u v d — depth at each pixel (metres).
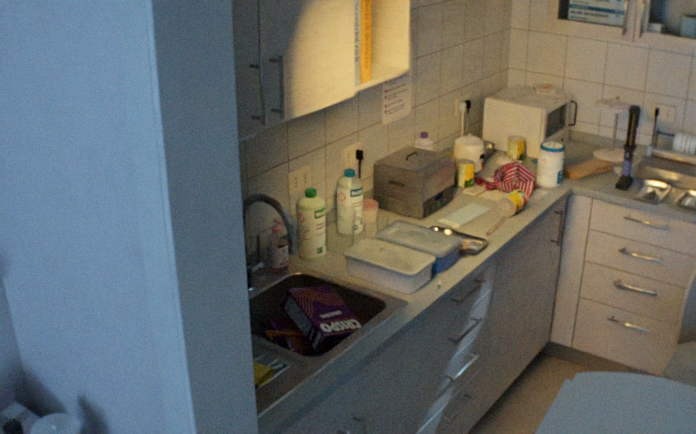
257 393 1.927
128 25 1.187
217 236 1.402
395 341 2.193
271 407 1.866
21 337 1.826
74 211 1.481
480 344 2.831
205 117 1.304
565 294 3.421
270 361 2.056
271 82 1.953
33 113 1.456
